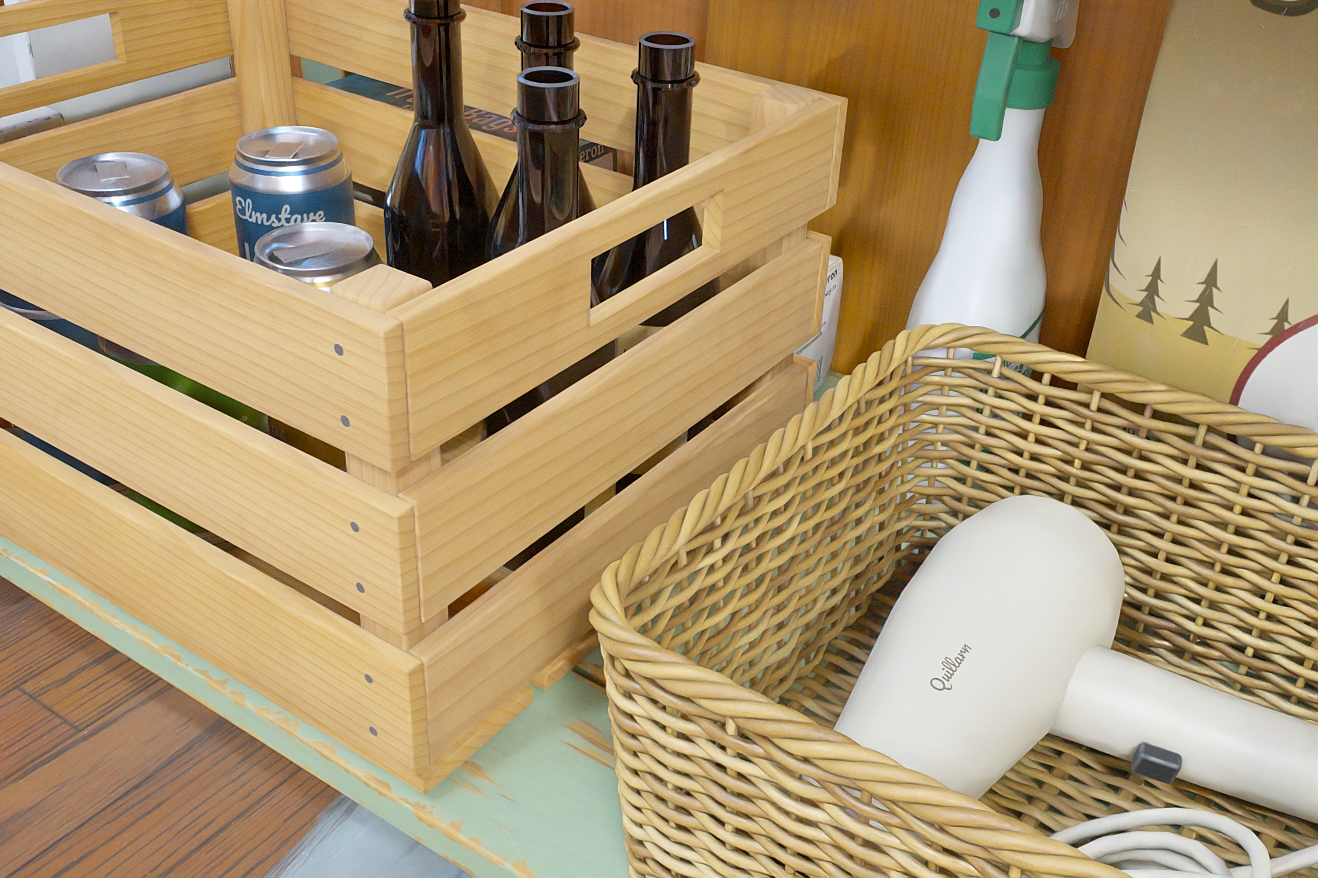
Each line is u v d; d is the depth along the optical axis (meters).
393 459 0.442
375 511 0.458
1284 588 0.567
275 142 0.763
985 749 0.492
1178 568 0.591
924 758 0.477
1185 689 0.521
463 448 0.725
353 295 0.433
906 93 0.757
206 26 0.795
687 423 0.605
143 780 0.712
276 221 0.745
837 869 0.417
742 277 0.666
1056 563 0.535
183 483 0.525
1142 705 0.517
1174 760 0.512
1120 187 0.728
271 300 0.443
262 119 0.825
